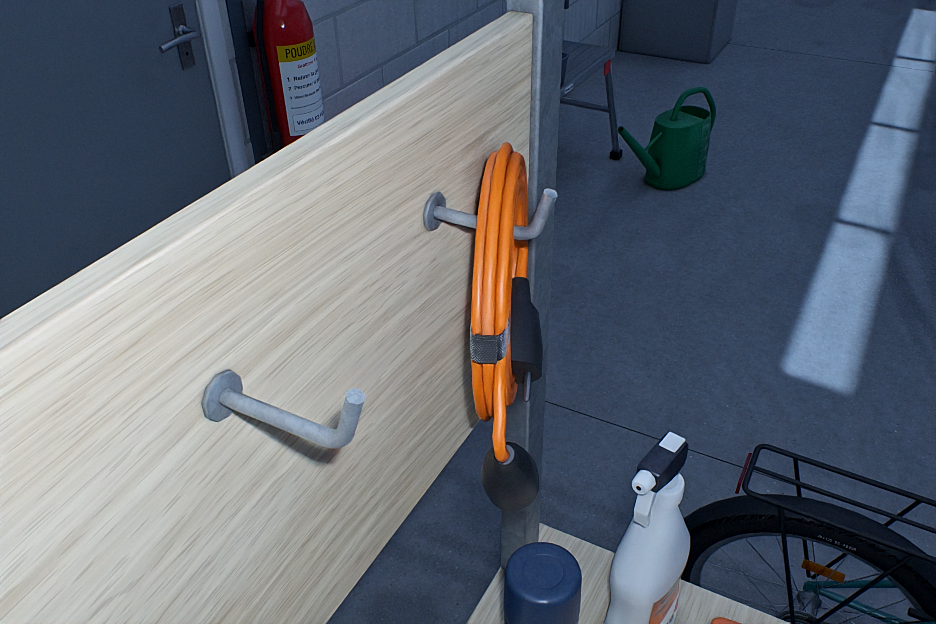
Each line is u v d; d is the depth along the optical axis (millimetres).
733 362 2533
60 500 303
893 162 3613
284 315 395
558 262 3008
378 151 429
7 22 1600
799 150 3726
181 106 2043
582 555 925
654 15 4645
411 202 474
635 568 743
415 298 511
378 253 457
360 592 1894
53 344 282
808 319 2703
